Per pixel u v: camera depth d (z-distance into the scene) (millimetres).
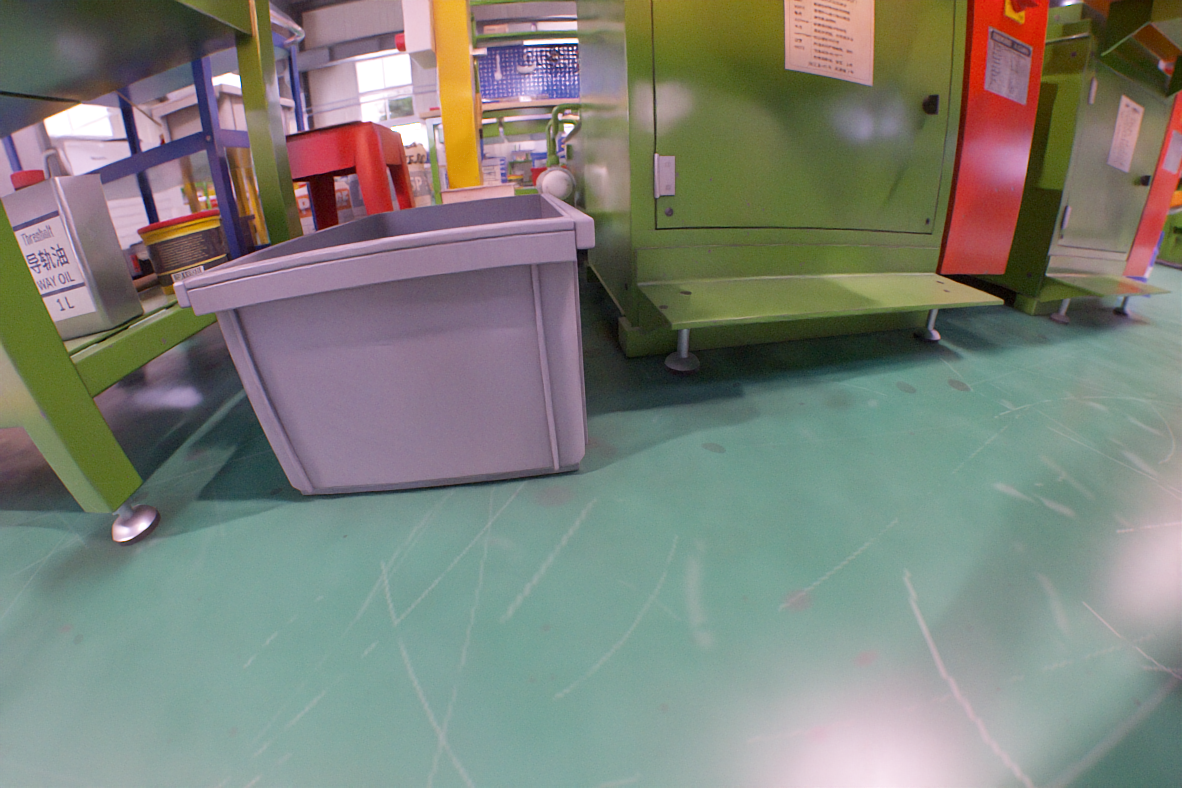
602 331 721
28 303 183
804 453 394
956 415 423
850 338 655
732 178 529
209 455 407
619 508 346
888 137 525
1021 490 294
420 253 259
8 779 87
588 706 195
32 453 376
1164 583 166
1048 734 123
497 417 342
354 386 306
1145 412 360
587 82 739
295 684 190
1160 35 436
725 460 395
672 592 266
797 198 554
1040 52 467
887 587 242
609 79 547
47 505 288
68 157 1280
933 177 565
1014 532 255
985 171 571
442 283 284
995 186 588
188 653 190
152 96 797
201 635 205
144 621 202
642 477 381
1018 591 207
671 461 400
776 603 248
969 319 731
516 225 263
